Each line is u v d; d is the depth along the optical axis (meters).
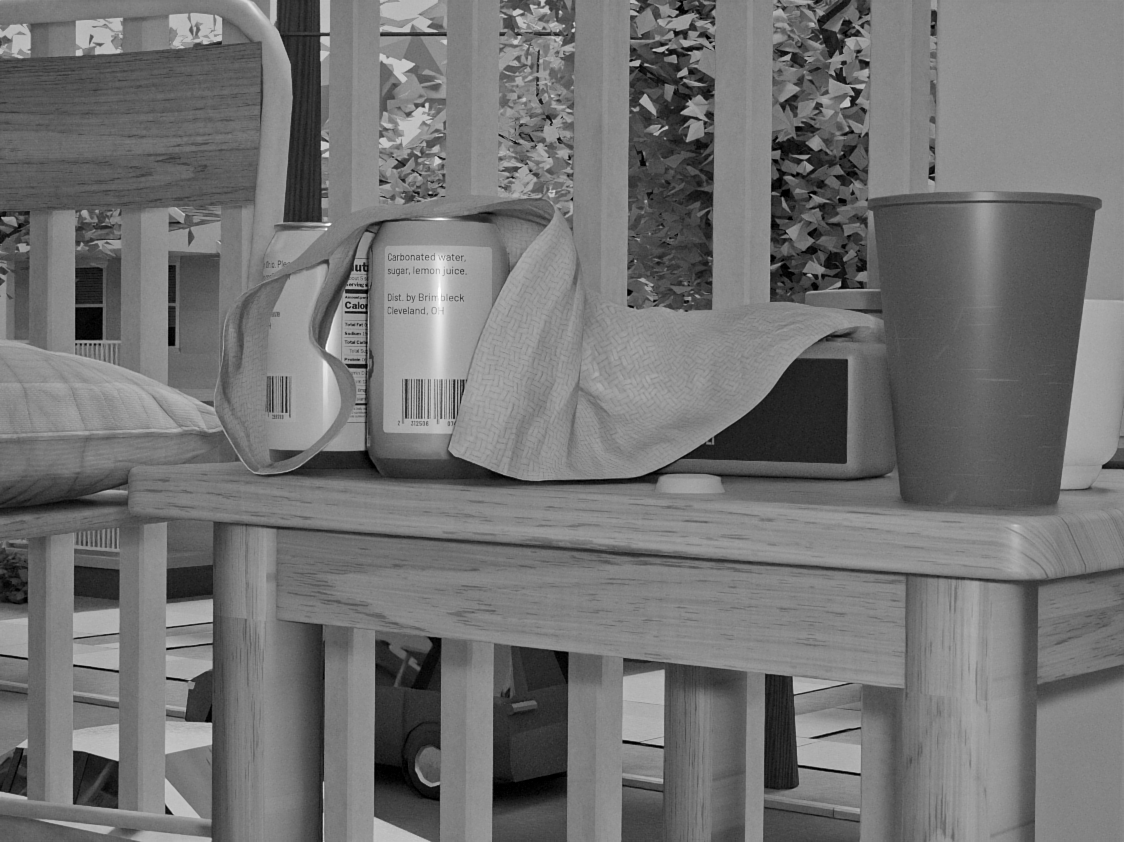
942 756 0.871
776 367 1.046
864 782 1.535
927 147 1.529
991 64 1.410
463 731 1.757
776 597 0.924
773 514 0.876
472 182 1.745
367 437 1.042
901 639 0.888
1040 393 0.866
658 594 0.961
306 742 1.123
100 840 2.003
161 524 2.003
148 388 1.535
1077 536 0.832
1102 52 1.364
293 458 1.096
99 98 1.745
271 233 1.648
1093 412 0.971
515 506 0.956
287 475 1.046
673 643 0.956
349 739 1.834
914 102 1.514
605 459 1.021
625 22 1.681
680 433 1.031
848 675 0.903
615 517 0.923
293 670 1.114
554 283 0.994
